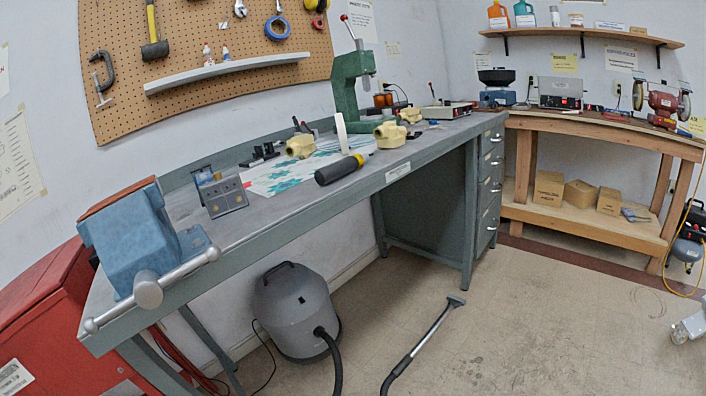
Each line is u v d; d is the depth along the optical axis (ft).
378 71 4.466
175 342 2.703
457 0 4.924
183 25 1.943
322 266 4.541
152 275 0.559
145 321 0.761
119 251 0.525
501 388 2.470
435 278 4.676
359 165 1.676
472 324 3.543
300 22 3.017
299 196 1.430
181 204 1.826
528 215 4.710
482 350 3.080
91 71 1.336
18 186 0.916
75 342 0.780
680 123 2.306
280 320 2.811
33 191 1.100
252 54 2.706
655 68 2.325
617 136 2.685
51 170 1.268
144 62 1.781
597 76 3.550
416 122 3.348
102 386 0.889
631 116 3.099
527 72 4.776
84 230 0.467
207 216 1.425
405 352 3.360
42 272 0.824
